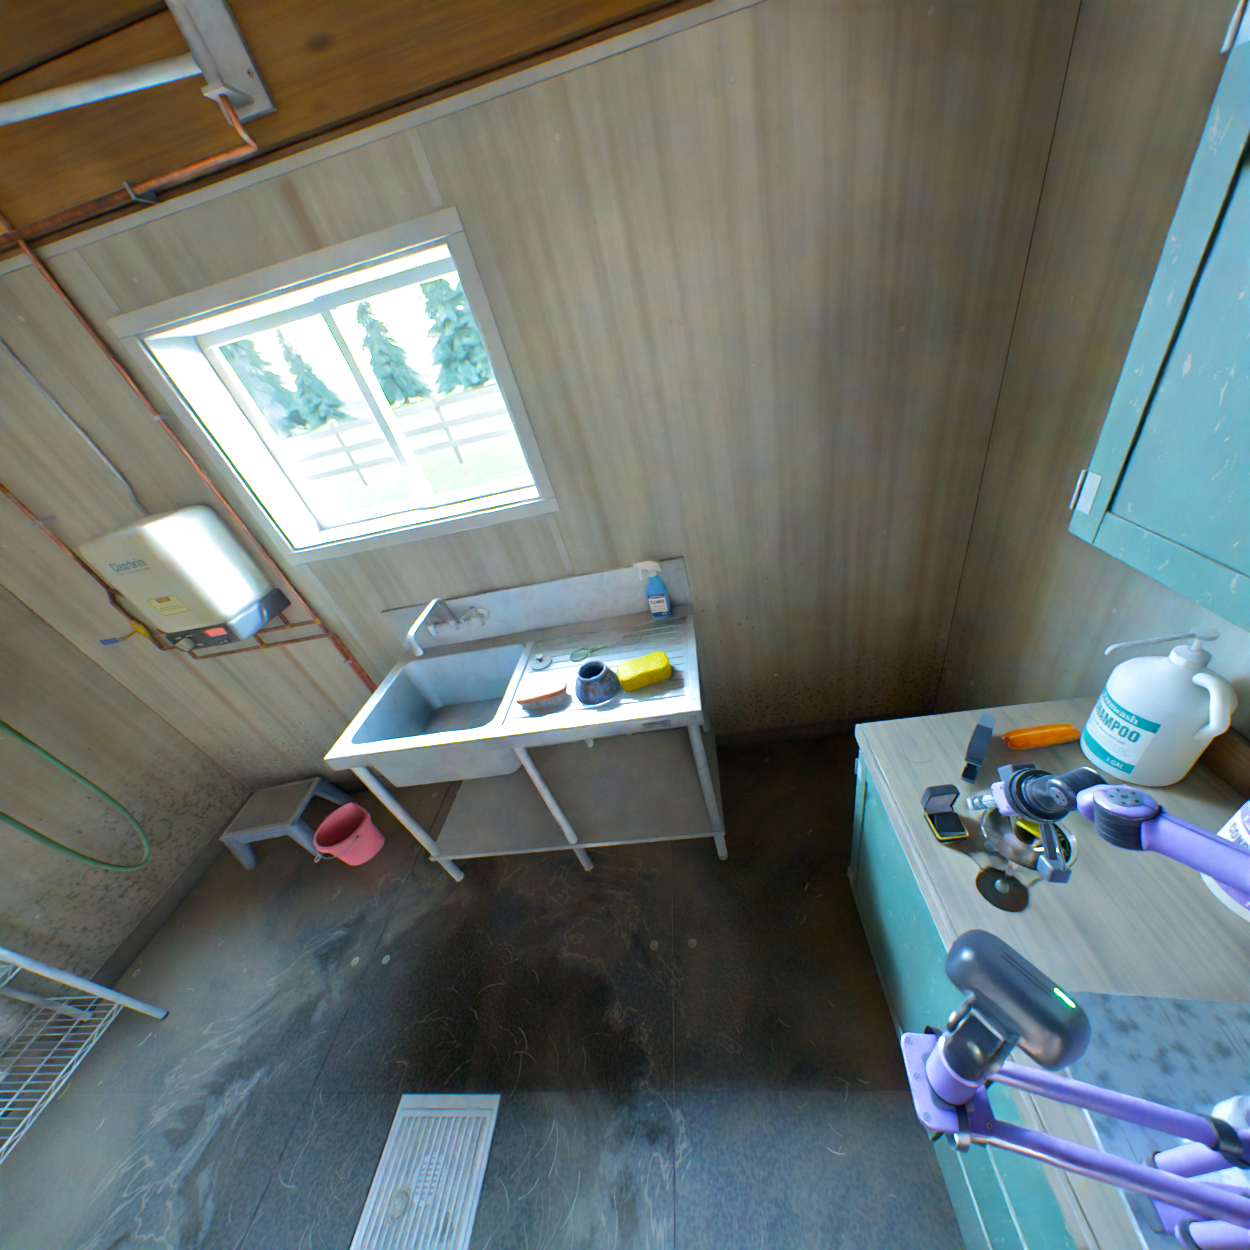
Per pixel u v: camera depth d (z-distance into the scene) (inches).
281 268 47.17
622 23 38.12
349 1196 51.02
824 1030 53.59
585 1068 55.48
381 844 88.38
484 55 38.86
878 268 46.07
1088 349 40.17
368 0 37.32
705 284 47.25
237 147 40.87
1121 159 34.86
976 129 40.25
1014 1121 25.81
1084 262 39.25
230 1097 60.94
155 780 87.47
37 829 72.06
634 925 67.31
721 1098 50.91
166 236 46.30
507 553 66.30
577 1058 56.41
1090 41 35.80
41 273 48.42
